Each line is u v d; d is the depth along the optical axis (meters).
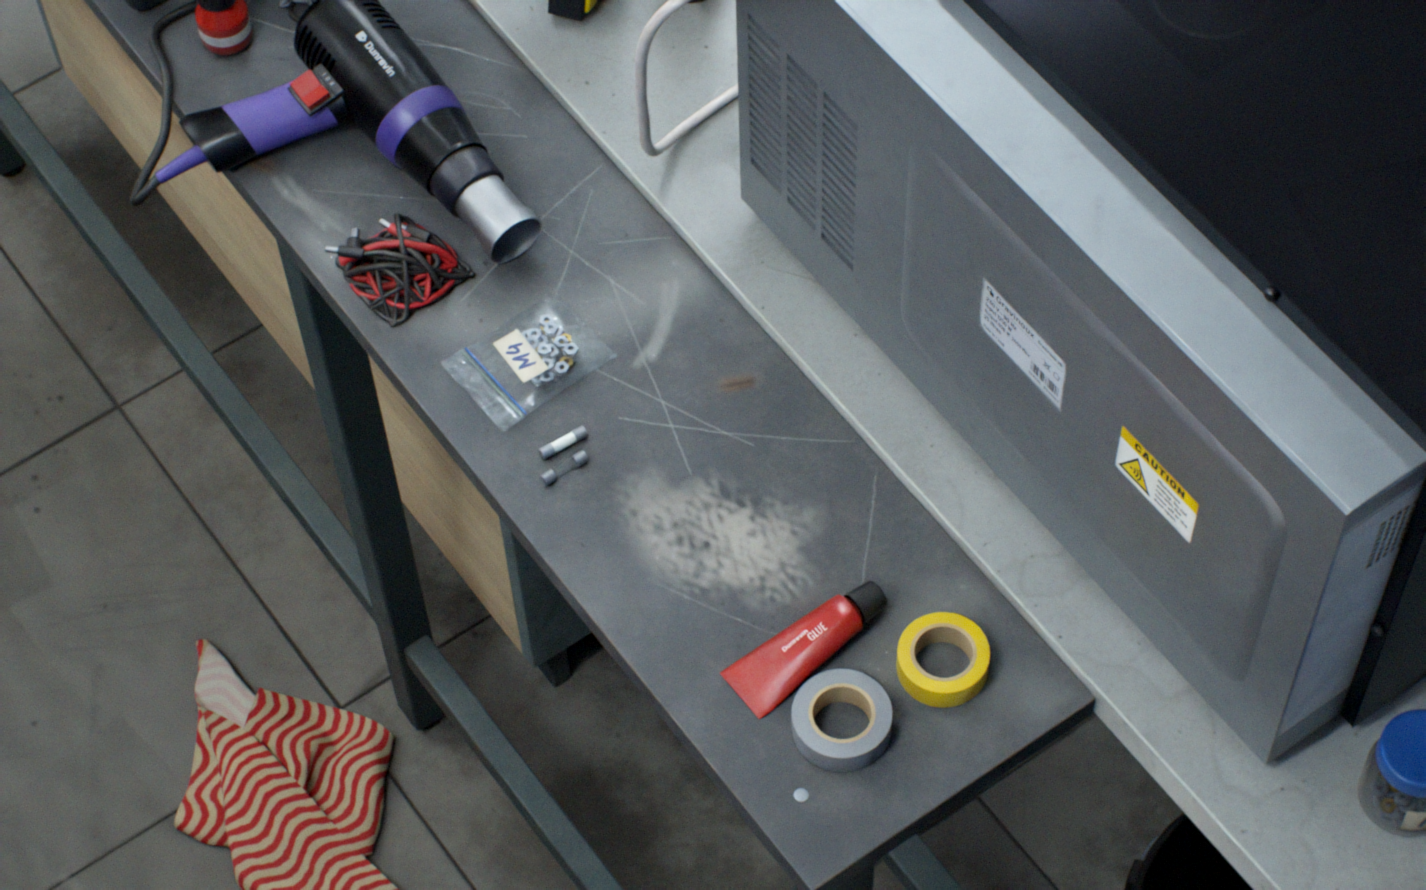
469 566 2.515
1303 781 1.589
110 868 2.515
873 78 1.536
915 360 1.697
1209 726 1.608
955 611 1.660
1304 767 1.593
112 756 2.572
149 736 2.582
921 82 1.493
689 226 1.800
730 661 1.647
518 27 1.889
